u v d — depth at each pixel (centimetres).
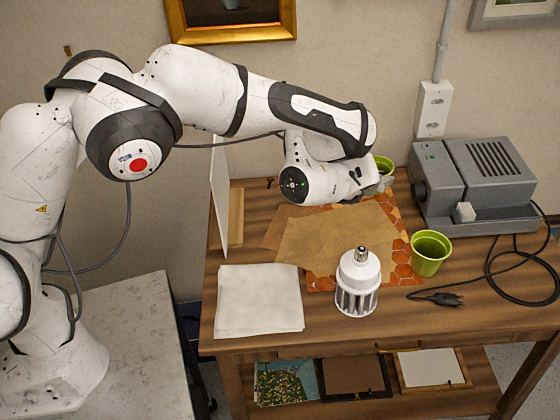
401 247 119.9
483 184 117.8
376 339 102.4
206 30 111.7
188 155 138.8
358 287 98.0
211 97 65.5
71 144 61.7
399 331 102.7
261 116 71.3
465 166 123.1
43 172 60.5
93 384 94.7
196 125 69.3
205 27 111.5
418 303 107.7
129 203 72.9
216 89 65.6
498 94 131.1
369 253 100.6
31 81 119.9
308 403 150.5
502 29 118.2
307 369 158.4
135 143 57.9
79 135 60.8
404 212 129.3
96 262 168.9
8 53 114.6
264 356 111.4
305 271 115.6
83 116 59.5
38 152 58.8
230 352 102.3
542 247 117.6
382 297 109.3
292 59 120.1
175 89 62.5
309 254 119.0
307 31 115.3
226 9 109.1
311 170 85.3
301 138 87.2
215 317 106.9
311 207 131.9
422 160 125.6
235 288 111.7
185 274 176.7
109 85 60.7
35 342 81.3
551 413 165.1
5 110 125.1
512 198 121.5
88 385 93.7
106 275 174.2
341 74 123.9
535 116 137.0
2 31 110.9
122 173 59.8
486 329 102.4
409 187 136.7
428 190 120.0
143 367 98.0
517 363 178.9
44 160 59.7
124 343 102.3
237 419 133.5
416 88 128.2
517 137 141.9
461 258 116.8
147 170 61.4
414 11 113.6
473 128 138.6
